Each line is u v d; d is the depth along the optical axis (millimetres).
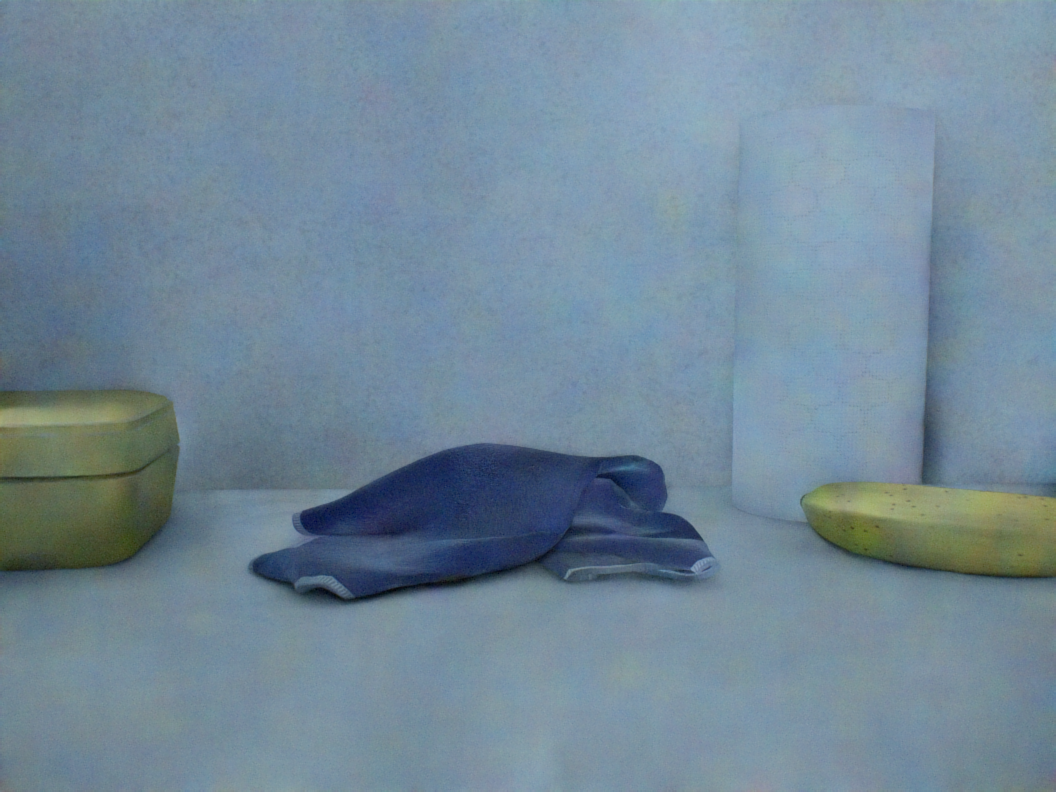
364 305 733
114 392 599
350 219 727
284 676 365
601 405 748
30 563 504
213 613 438
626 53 727
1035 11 740
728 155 737
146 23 709
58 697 347
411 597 461
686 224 740
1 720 328
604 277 740
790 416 616
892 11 735
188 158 718
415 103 723
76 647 396
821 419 608
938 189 747
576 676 365
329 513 546
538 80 726
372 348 736
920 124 603
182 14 709
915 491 513
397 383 739
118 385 729
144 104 713
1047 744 311
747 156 634
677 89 731
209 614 437
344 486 744
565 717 329
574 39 725
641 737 314
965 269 754
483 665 376
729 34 730
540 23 722
